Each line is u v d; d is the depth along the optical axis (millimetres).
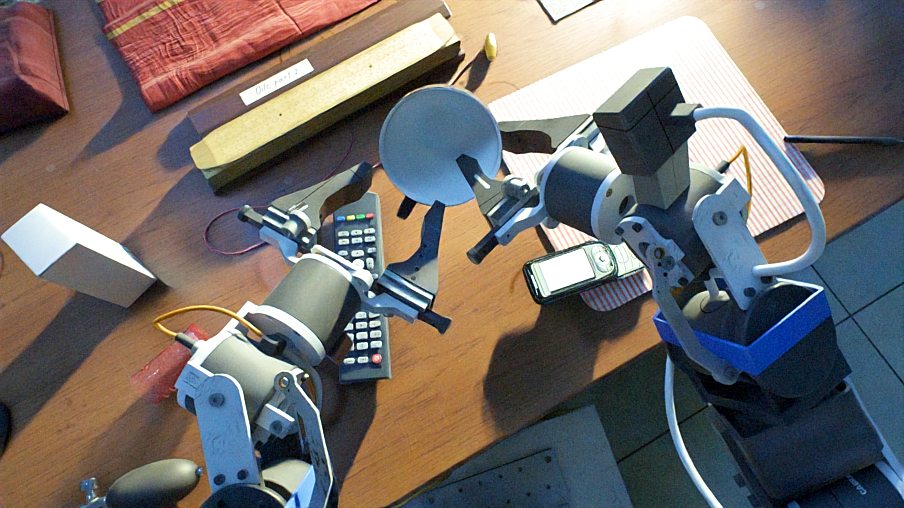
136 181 667
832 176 656
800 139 657
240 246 642
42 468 577
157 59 711
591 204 374
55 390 598
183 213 655
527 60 707
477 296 622
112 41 720
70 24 732
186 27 725
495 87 696
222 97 687
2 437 580
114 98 700
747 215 346
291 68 695
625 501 825
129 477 538
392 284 418
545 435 852
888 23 715
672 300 323
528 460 833
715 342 332
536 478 826
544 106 685
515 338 607
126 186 665
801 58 702
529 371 598
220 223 650
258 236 645
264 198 658
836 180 655
